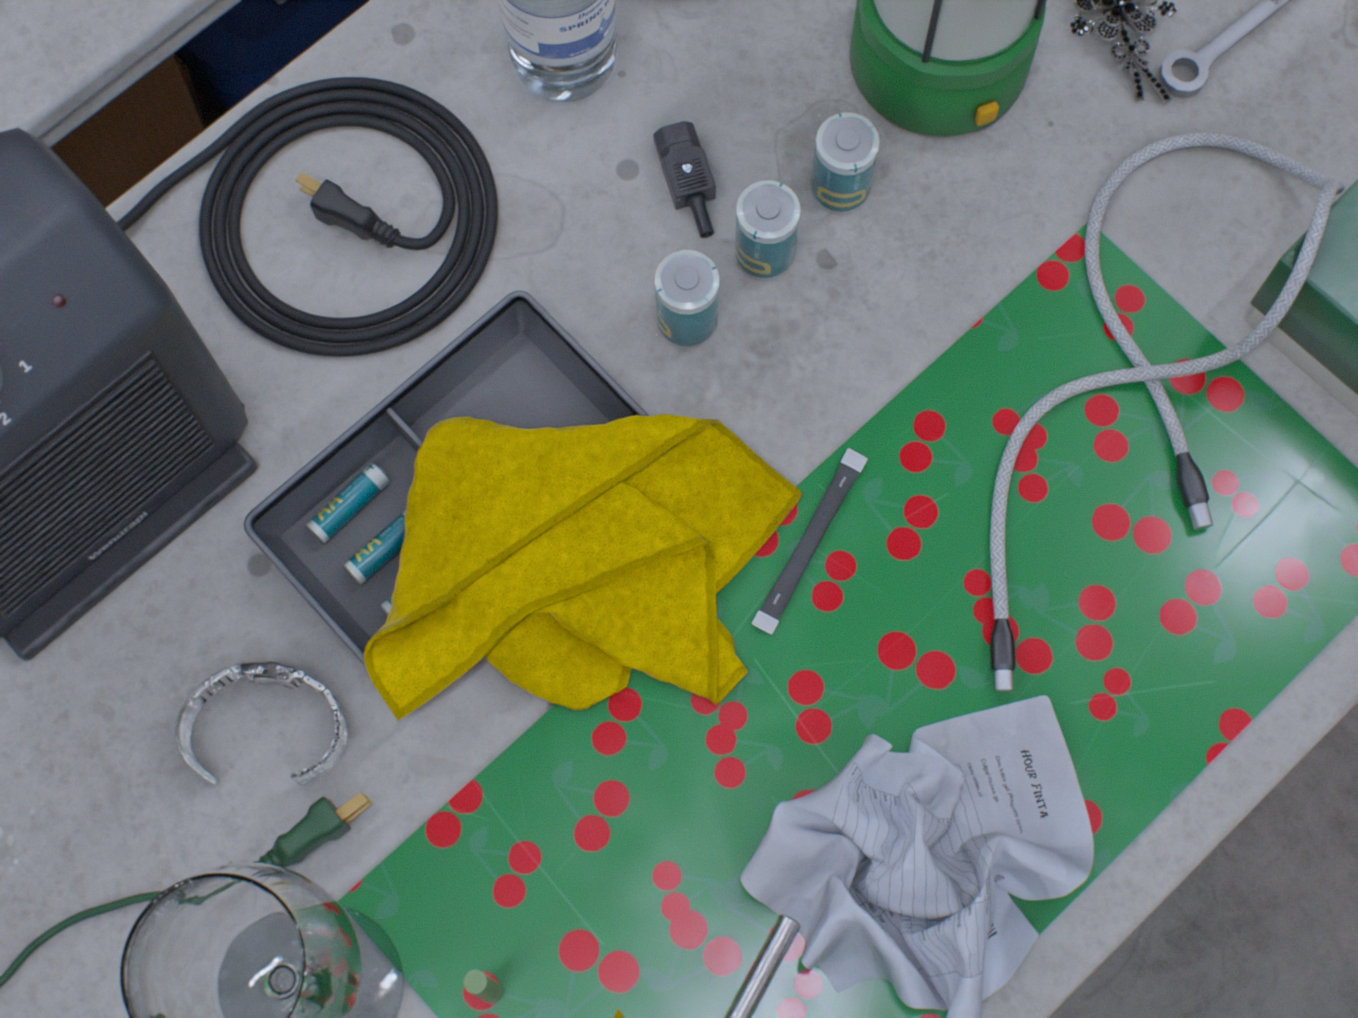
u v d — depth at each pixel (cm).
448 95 120.1
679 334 113.1
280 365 114.8
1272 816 180.2
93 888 105.7
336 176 118.5
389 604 108.6
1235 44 121.1
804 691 108.6
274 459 113.0
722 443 111.4
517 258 116.8
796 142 119.1
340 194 115.3
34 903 105.4
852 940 102.4
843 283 116.3
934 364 114.5
